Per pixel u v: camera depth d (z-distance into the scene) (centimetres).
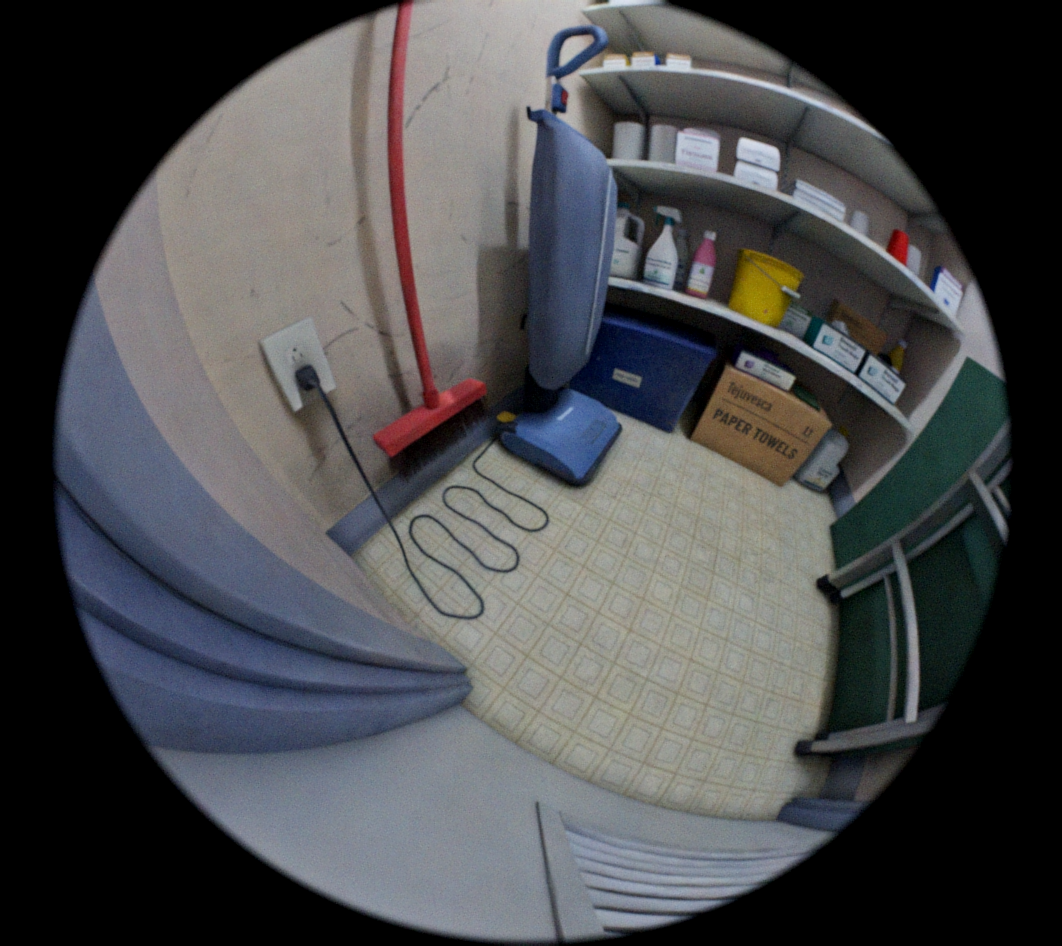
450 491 66.4
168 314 7.0
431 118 19.0
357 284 30.9
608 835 8.1
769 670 32.8
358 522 51.4
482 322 58.6
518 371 81.8
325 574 22.5
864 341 40.0
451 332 52.4
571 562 53.8
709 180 35.2
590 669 38.5
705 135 27.4
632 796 20.6
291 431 32.2
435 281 42.4
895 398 31.9
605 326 75.4
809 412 52.6
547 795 14.6
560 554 55.1
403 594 46.8
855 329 40.7
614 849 6.4
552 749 28.4
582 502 65.4
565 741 29.4
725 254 63.7
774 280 43.6
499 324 63.9
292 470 34.5
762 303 50.8
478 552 54.8
